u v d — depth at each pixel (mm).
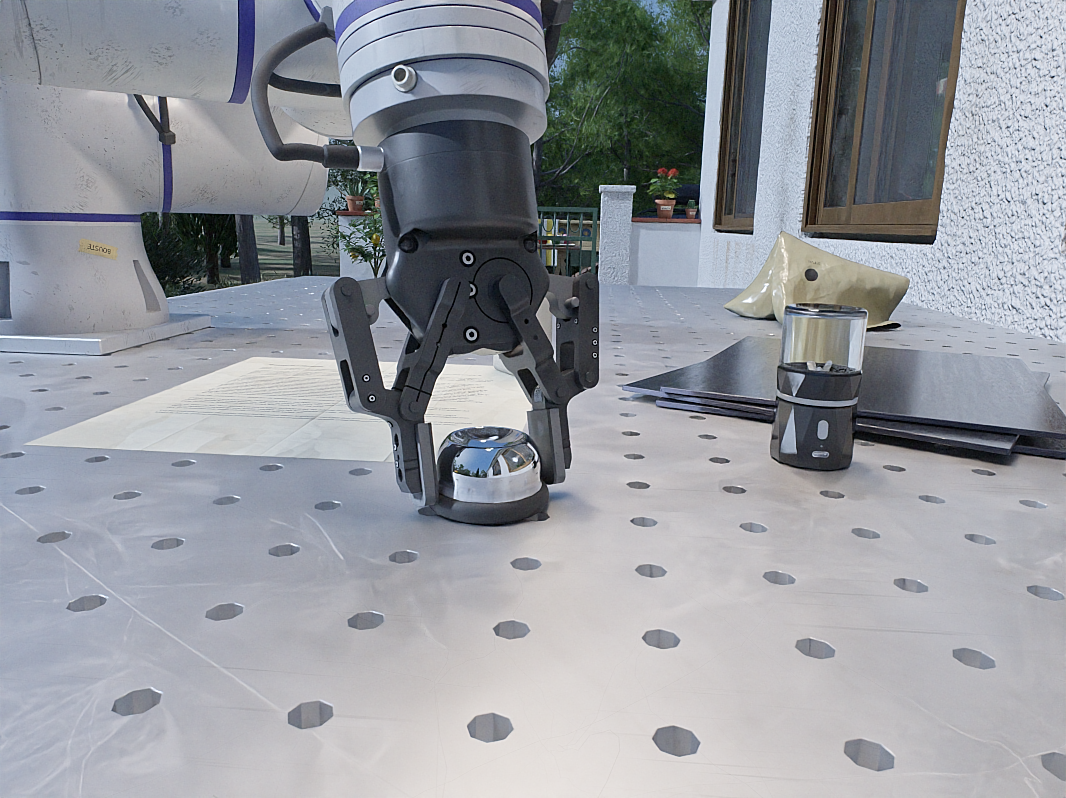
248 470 412
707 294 1573
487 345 362
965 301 1463
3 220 742
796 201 2704
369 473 419
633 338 931
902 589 303
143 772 187
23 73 386
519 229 352
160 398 568
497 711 214
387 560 307
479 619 263
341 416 529
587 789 185
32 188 739
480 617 264
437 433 492
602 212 5059
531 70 347
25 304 743
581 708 216
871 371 658
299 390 606
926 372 660
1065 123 1170
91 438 463
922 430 486
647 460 446
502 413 547
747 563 312
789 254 1105
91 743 197
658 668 236
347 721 208
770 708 218
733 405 549
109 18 375
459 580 291
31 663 231
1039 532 351
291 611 265
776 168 3016
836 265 1088
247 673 229
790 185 2795
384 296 345
